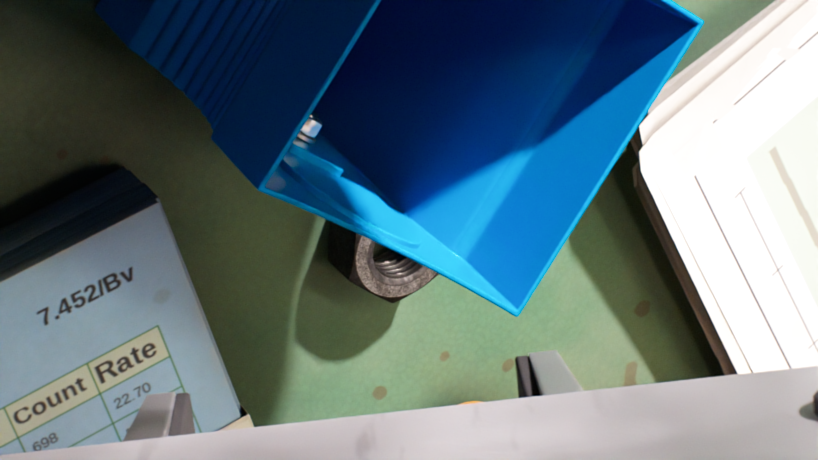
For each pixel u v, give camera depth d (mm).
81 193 546
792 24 623
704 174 630
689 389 207
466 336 632
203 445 206
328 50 445
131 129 550
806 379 207
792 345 681
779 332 675
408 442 201
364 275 584
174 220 567
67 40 531
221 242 577
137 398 551
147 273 536
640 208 645
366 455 199
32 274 520
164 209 564
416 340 624
